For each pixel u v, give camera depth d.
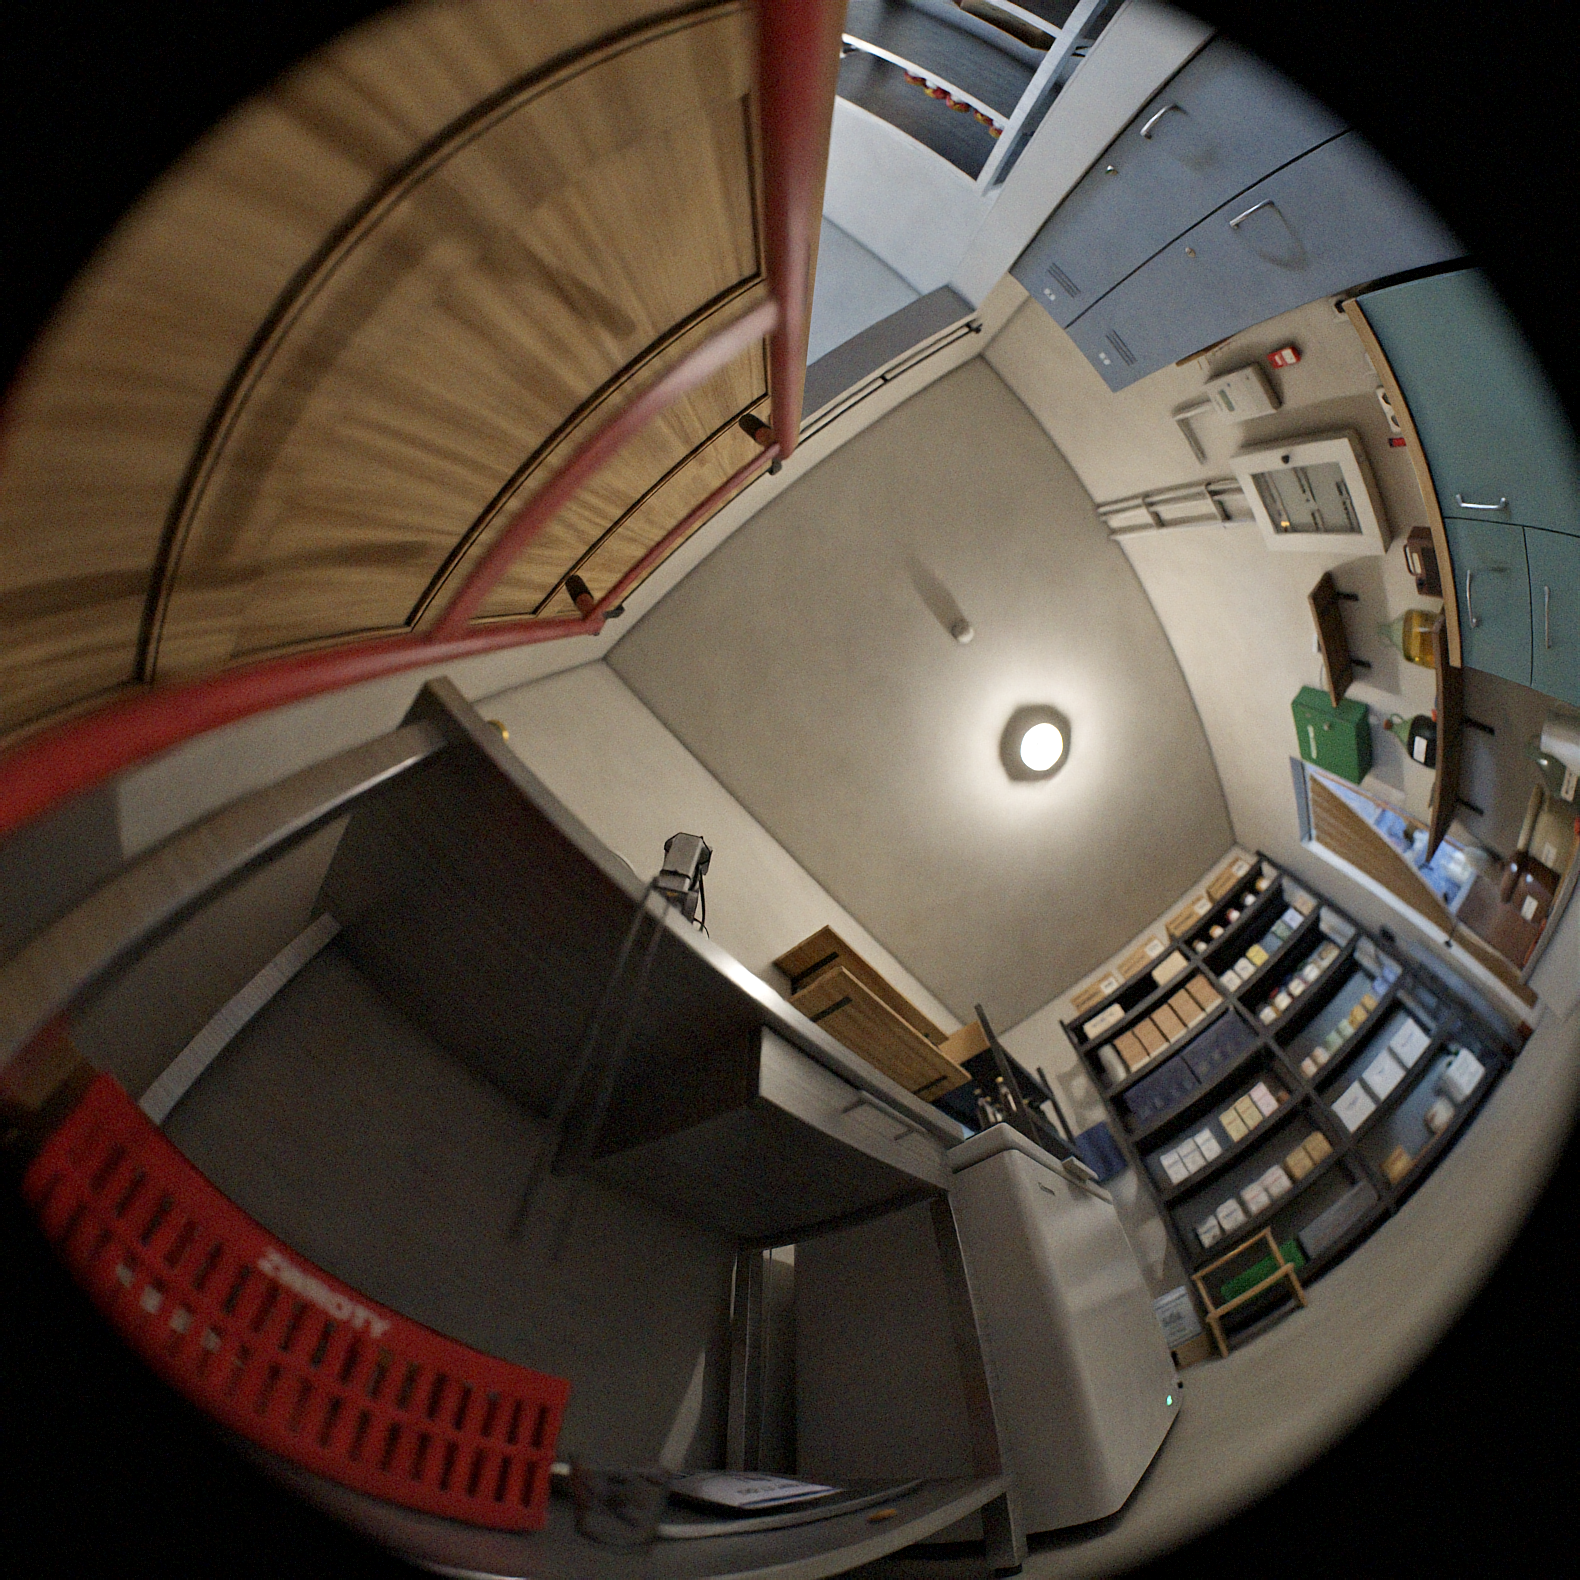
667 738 2.491
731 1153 0.542
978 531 2.210
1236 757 2.314
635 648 2.433
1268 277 0.275
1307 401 0.586
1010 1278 0.448
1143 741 2.578
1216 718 2.325
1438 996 0.681
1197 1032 1.889
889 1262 0.599
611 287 0.347
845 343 1.267
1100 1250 0.587
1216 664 2.033
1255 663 1.696
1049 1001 3.300
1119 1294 0.475
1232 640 1.782
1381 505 0.547
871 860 2.842
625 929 0.527
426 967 0.566
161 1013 0.232
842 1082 0.605
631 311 0.410
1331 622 1.003
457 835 0.490
